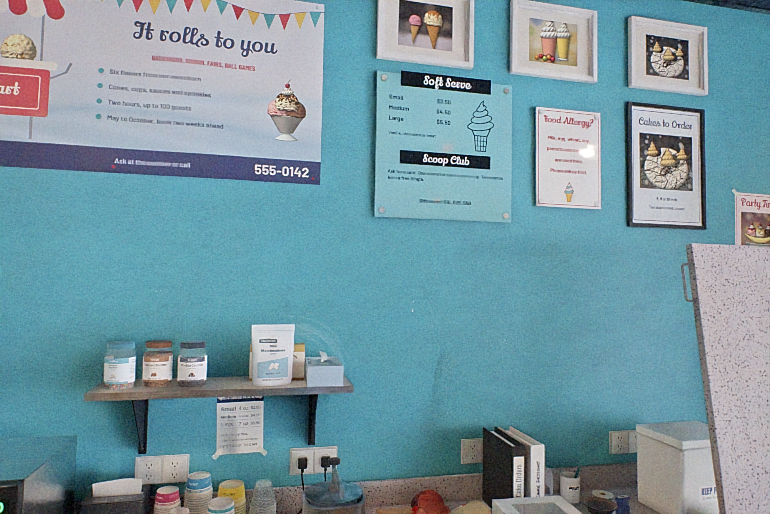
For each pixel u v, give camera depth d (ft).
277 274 6.643
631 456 7.664
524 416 7.313
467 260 7.231
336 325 6.781
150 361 5.719
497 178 7.300
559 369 7.468
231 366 6.465
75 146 6.156
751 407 5.748
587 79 7.689
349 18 7.013
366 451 6.792
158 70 6.396
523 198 7.467
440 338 7.090
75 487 6.018
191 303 6.395
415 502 6.218
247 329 6.529
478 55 7.414
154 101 6.370
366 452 6.792
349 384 6.090
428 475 6.963
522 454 6.259
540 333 7.428
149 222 6.330
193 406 6.345
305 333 6.687
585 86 7.781
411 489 6.822
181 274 6.385
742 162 8.364
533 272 7.448
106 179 6.245
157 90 6.380
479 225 7.295
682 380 7.921
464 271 7.213
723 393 5.700
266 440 6.518
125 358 5.618
